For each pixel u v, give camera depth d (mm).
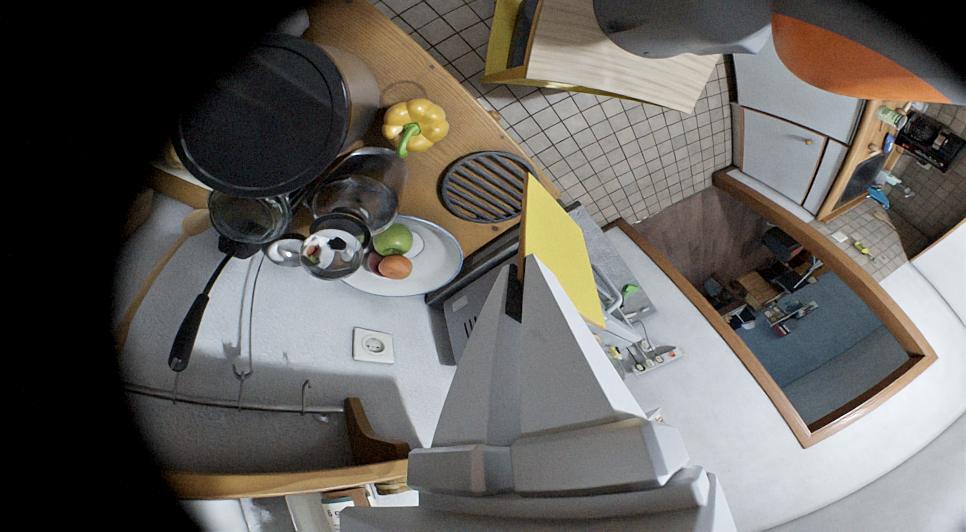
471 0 264
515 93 727
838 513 543
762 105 823
